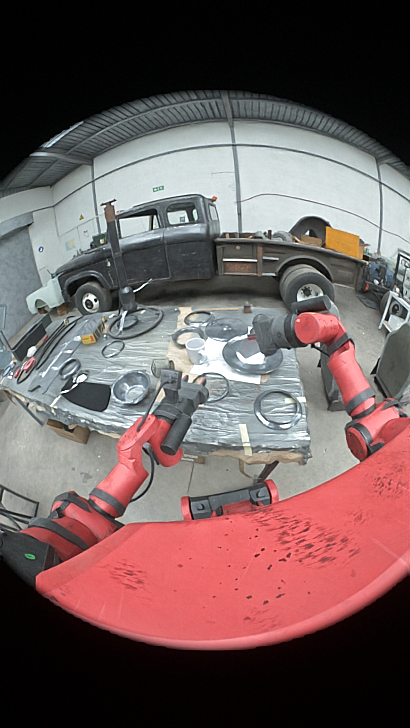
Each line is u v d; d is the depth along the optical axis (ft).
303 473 3.845
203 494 3.743
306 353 6.912
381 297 9.088
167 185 11.521
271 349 1.689
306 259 7.959
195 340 2.864
